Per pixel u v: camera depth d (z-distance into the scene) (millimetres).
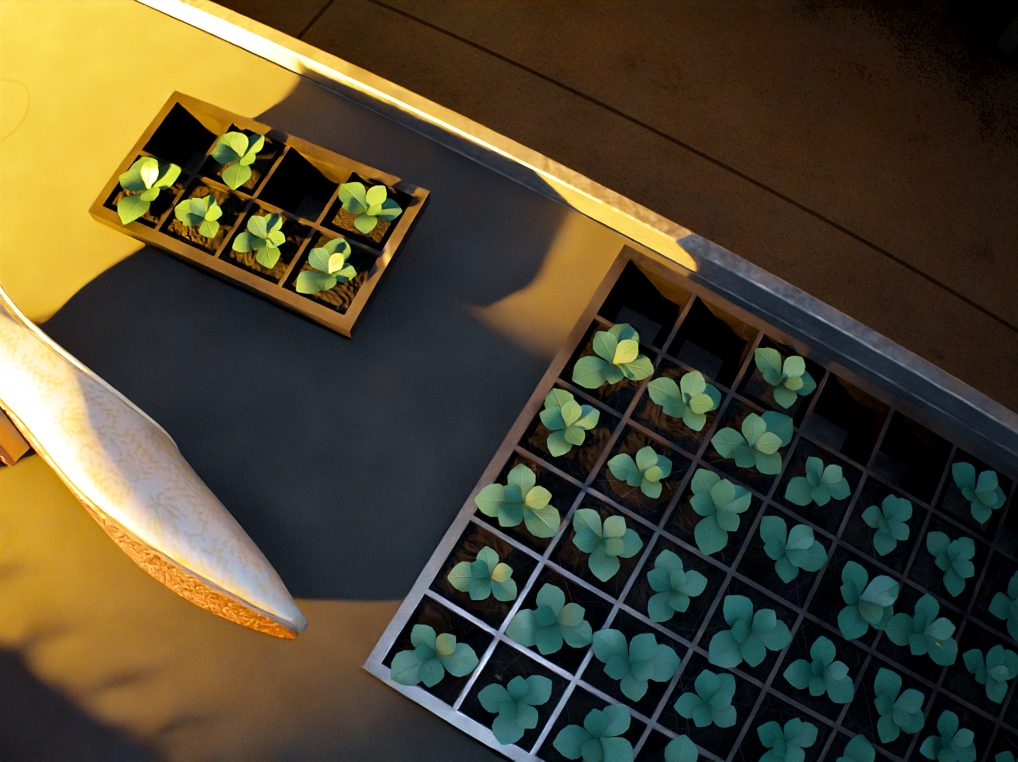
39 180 607
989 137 1644
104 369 558
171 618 506
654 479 491
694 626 473
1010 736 454
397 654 456
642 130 1600
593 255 600
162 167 550
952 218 1569
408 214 551
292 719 489
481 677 460
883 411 526
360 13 1676
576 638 462
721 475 501
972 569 477
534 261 597
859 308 1493
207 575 427
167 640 501
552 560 484
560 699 456
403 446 549
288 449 545
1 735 474
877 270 1521
